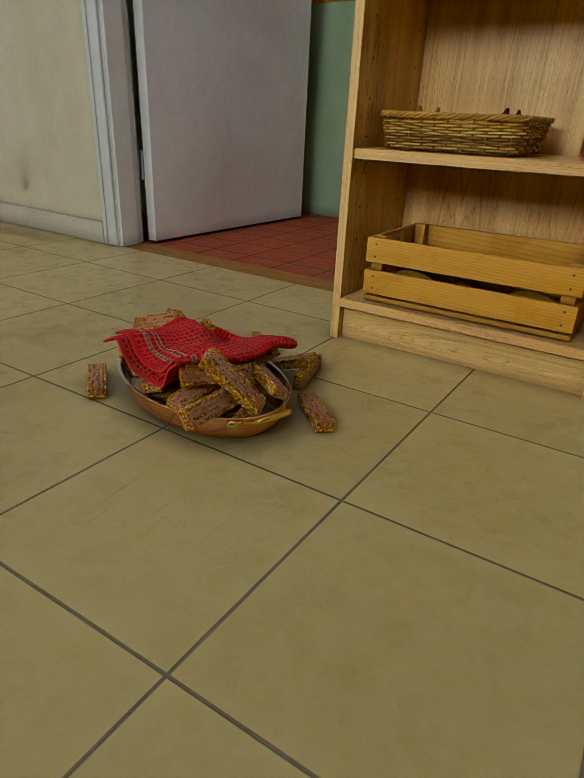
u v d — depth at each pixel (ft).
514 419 3.068
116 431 2.761
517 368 3.534
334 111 8.521
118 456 2.564
